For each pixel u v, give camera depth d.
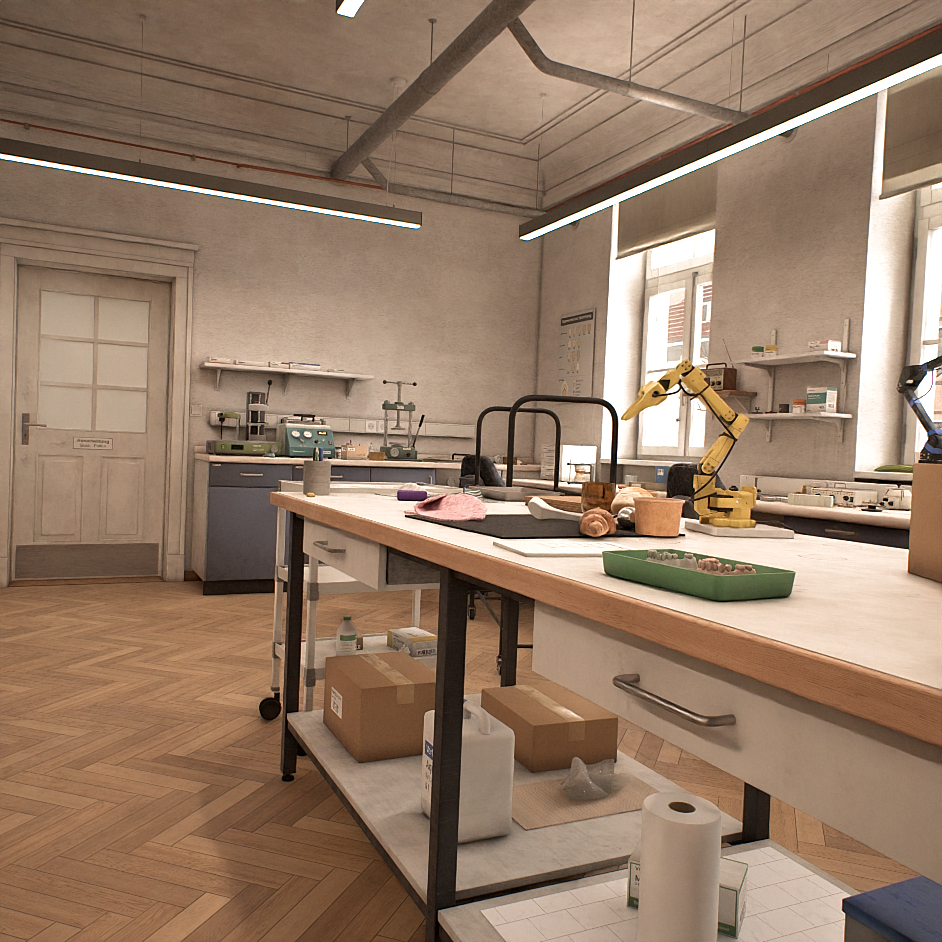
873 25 4.162
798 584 1.066
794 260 4.560
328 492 2.459
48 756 2.633
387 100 5.703
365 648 3.050
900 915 1.204
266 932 1.741
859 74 3.246
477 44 4.055
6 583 5.396
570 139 6.271
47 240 5.417
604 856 1.687
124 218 5.626
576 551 1.268
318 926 1.768
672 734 0.892
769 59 4.730
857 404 4.172
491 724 1.773
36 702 3.148
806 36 4.489
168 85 5.596
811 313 4.445
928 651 0.714
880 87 3.219
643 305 6.215
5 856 2.015
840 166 4.308
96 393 5.791
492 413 6.876
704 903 1.262
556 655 1.105
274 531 5.491
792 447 4.535
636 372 6.263
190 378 5.847
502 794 1.737
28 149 4.482
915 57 3.036
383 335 6.442
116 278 5.810
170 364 5.896
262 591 5.536
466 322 6.740
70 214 5.487
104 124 5.498
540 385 6.980
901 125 4.041
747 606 0.891
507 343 6.909
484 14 3.888
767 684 0.774
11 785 2.413
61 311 5.690
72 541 5.763
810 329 4.448
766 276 4.739
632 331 6.231
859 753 0.684
